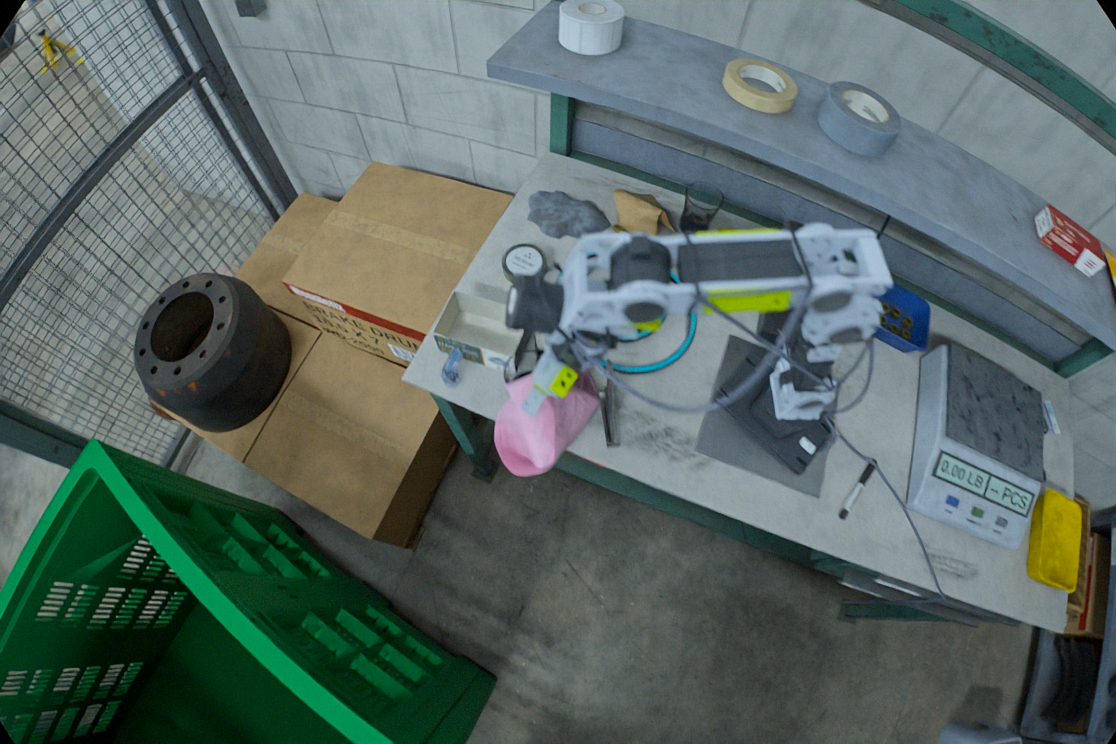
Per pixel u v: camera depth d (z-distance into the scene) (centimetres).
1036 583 71.1
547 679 142.7
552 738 134.8
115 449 83.7
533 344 89.0
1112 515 122.4
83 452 77.4
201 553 77.8
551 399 74.0
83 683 88.4
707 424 82.5
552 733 135.5
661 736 135.4
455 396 84.6
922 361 88.6
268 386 128.4
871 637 147.2
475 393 84.9
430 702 88.0
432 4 88.0
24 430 91.7
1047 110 53.2
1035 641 141.4
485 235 121.8
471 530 161.4
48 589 72.4
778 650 146.5
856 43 63.6
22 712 67.4
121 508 88.4
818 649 146.2
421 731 72.2
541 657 145.5
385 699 85.9
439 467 153.3
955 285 92.7
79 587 81.5
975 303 93.4
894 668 142.1
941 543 75.2
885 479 79.5
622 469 80.3
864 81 68.7
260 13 101.2
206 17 99.8
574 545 160.5
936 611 87.2
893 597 88.9
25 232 216.9
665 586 155.5
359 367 137.9
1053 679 125.6
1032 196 61.6
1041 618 68.0
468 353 84.3
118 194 225.7
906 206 57.0
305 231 158.1
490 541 160.1
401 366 140.5
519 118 110.4
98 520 82.6
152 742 108.2
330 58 110.8
